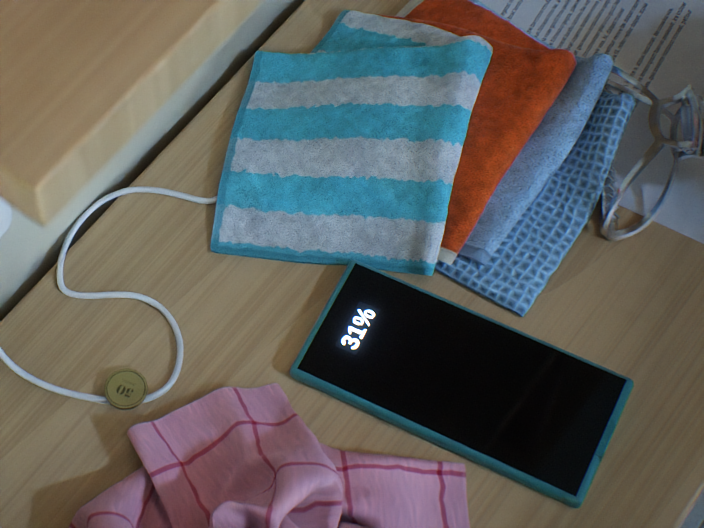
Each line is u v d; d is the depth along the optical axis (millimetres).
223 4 389
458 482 772
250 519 738
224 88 916
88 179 379
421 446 788
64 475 792
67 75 378
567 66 861
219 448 785
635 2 930
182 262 855
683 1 928
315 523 752
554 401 786
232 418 786
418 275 841
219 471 781
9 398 817
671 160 869
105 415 809
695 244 840
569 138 850
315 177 861
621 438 783
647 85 897
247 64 925
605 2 932
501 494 772
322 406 803
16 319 843
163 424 797
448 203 832
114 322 838
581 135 860
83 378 821
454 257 832
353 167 852
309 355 809
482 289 828
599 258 839
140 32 383
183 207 874
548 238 836
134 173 904
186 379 817
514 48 877
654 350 808
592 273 835
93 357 827
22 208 374
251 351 823
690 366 802
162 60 379
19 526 779
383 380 798
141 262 857
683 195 857
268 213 863
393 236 843
